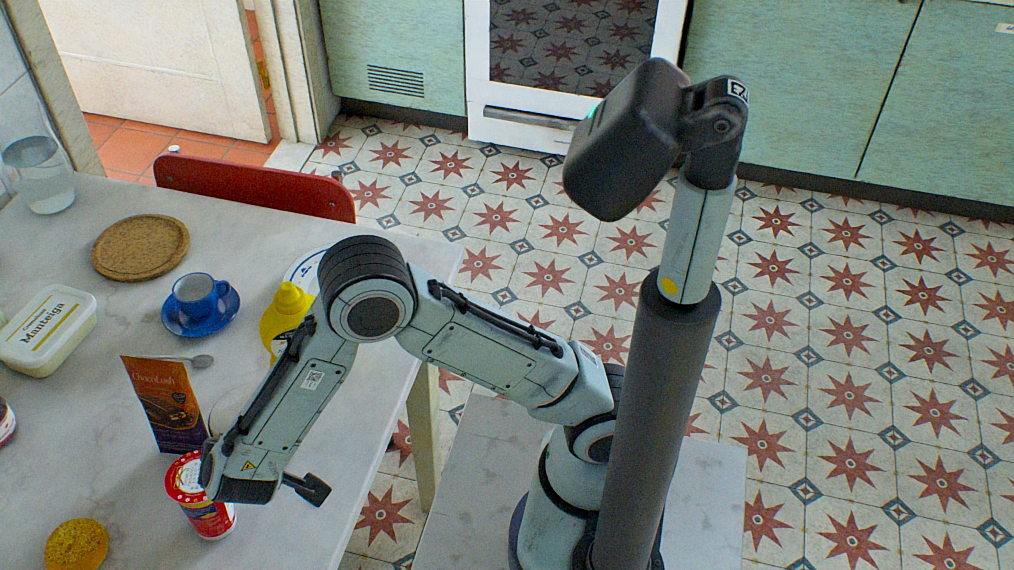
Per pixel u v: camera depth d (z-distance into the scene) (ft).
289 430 2.370
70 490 3.738
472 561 3.452
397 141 9.452
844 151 8.310
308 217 4.934
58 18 8.892
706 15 7.713
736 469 3.752
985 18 7.133
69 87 5.403
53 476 3.783
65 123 5.429
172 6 8.428
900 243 8.449
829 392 7.219
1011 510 6.495
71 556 3.420
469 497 3.645
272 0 8.245
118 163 9.143
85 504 3.693
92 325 4.318
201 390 4.105
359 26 8.699
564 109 8.614
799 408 7.105
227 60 8.691
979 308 7.879
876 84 7.762
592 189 1.600
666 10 7.632
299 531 3.620
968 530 6.380
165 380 3.447
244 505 3.699
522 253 8.295
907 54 7.503
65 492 3.731
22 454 3.857
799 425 6.992
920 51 7.457
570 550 2.842
